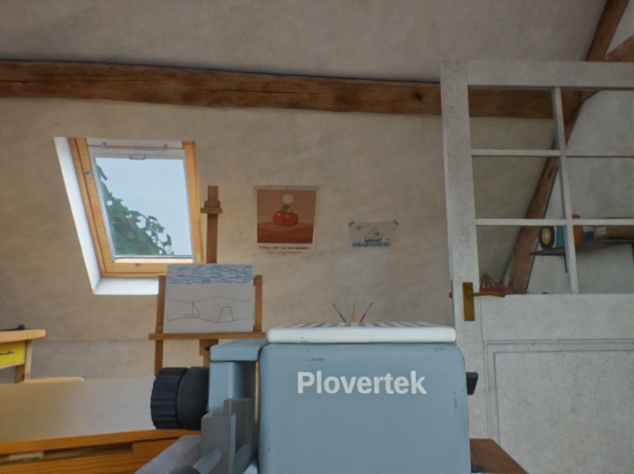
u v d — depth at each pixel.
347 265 3.191
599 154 1.944
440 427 0.348
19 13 2.172
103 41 2.270
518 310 1.825
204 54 2.345
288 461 0.352
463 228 1.863
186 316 2.503
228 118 2.540
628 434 1.782
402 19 2.336
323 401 0.356
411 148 2.739
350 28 2.338
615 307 1.845
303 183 2.806
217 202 2.640
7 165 2.578
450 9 2.329
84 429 1.007
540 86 1.978
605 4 2.382
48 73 2.250
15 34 2.219
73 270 3.012
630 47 2.220
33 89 2.292
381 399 0.353
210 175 2.721
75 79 2.280
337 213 2.947
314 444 0.352
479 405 1.765
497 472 0.451
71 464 0.951
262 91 2.400
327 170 2.771
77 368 3.337
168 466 0.477
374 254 3.158
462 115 1.934
